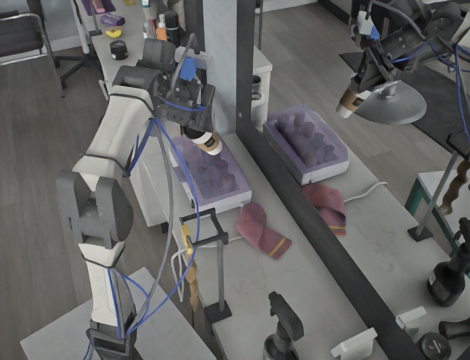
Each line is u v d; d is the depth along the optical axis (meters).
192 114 0.926
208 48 1.622
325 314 1.044
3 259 2.163
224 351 0.979
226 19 1.374
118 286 0.792
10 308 1.979
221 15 1.404
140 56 1.860
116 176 0.684
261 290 1.086
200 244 0.770
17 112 2.998
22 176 2.568
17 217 2.352
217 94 1.680
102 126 0.711
